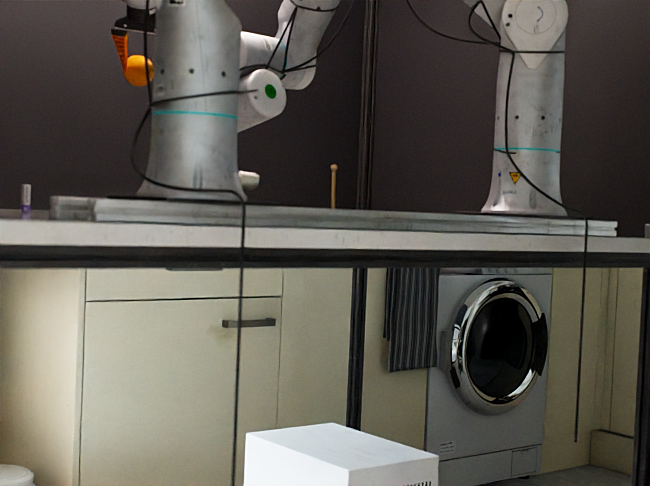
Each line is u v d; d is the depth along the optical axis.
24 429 2.797
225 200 1.422
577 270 3.776
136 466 2.669
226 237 1.429
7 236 1.237
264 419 2.919
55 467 2.635
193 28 1.424
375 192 2.835
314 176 2.761
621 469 3.829
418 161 2.698
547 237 1.848
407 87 2.737
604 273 3.880
